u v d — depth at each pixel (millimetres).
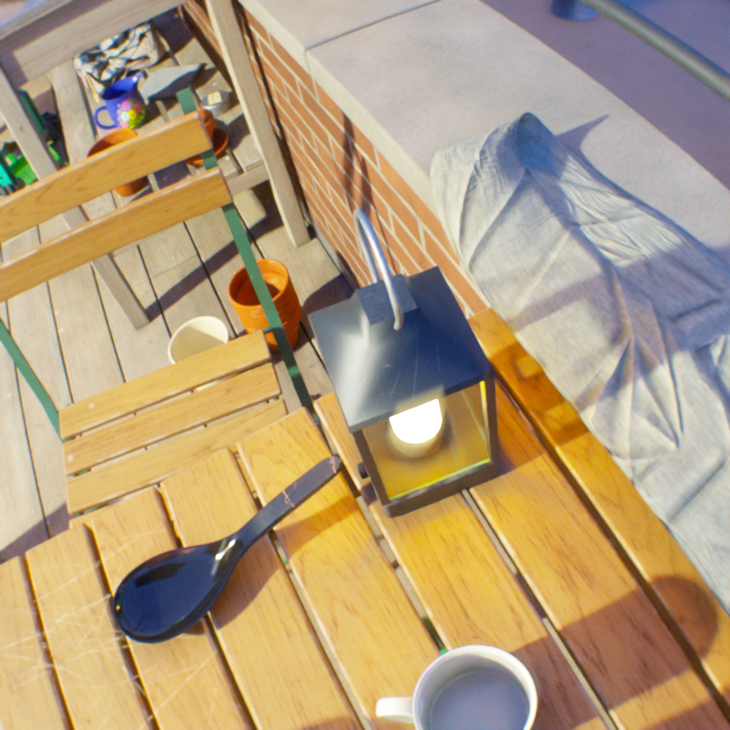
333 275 1759
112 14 1185
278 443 649
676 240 648
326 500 610
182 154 903
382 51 910
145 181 1628
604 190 698
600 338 599
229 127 1686
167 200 925
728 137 1828
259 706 519
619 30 2203
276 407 1007
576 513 564
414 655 524
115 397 1068
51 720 529
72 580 604
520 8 2359
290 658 538
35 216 888
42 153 1313
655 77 2025
